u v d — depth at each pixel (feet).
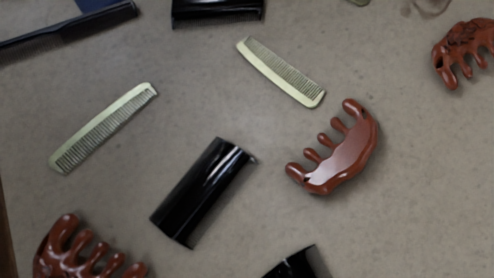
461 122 1.180
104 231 1.053
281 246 1.057
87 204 1.072
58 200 1.073
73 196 1.077
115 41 1.219
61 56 1.198
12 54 1.179
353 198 1.102
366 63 1.227
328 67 1.218
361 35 1.255
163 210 1.058
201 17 1.242
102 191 1.084
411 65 1.230
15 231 1.045
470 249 1.072
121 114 1.139
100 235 1.050
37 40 1.211
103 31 1.228
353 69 1.219
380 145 1.150
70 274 0.975
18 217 1.056
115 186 1.089
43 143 1.117
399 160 1.138
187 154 1.122
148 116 1.151
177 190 1.075
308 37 1.246
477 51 1.253
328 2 1.287
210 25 1.232
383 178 1.121
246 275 1.033
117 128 1.138
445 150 1.152
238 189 1.098
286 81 1.186
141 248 1.044
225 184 1.081
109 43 1.216
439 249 1.069
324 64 1.220
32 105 1.149
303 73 1.209
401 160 1.139
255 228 1.069
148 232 1.056
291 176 1.076
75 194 1.079
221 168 1.095
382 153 1.143
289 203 1.091
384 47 1.245
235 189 1.083
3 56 1.192
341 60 1.227
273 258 1.048
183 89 1.180
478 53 1.212
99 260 1.031
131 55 1.207
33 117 1.139
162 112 1.156
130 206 1.074
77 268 0.985
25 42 1.186
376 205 1.098
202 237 1.057
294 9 1.275
